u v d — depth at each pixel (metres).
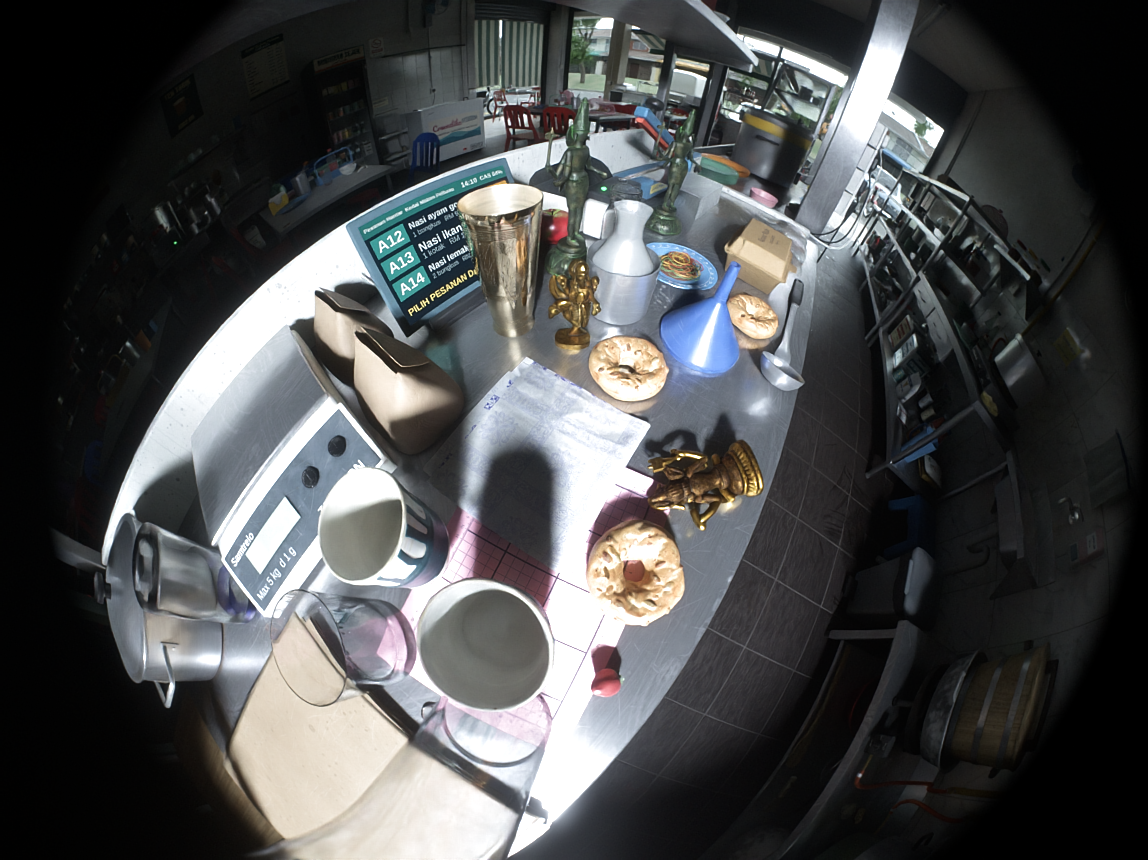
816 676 0.807
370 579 0.139
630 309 0.371
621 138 0.634
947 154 1.105
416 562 0.173
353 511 0.186
